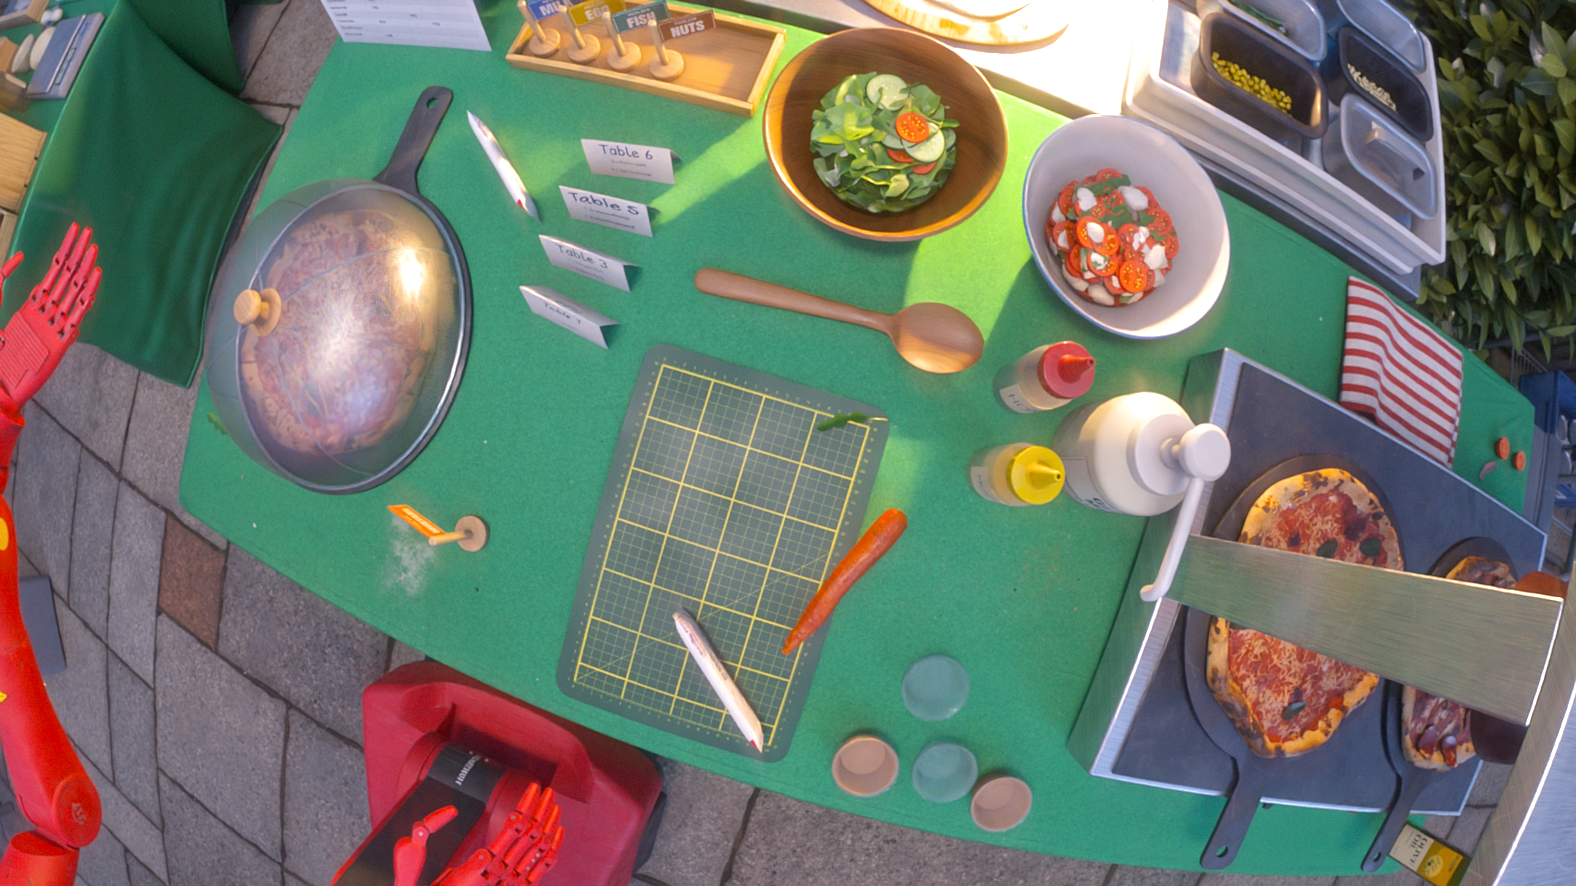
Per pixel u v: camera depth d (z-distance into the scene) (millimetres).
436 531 578
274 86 1414
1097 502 571
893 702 637
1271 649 544
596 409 645
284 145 654
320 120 655
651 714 631
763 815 1360
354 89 657
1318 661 542
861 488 640
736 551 637
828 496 639
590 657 633
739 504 639
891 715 636
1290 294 654
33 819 293
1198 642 548
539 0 572
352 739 1356
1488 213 780
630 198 652
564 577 639
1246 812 542
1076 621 640
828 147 581
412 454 635
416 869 406
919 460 645
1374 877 1350
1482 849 158
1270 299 654
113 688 1347
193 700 1351
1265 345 652
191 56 1159
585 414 645
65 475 1370
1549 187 609
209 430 641
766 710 632
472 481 642
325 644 1364
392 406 631
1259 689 541
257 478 640
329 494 633
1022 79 661
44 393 1378
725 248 651
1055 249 614
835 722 636
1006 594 641
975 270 652
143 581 1362
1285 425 563
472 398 645
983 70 664
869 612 640
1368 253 652
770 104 569
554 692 635
